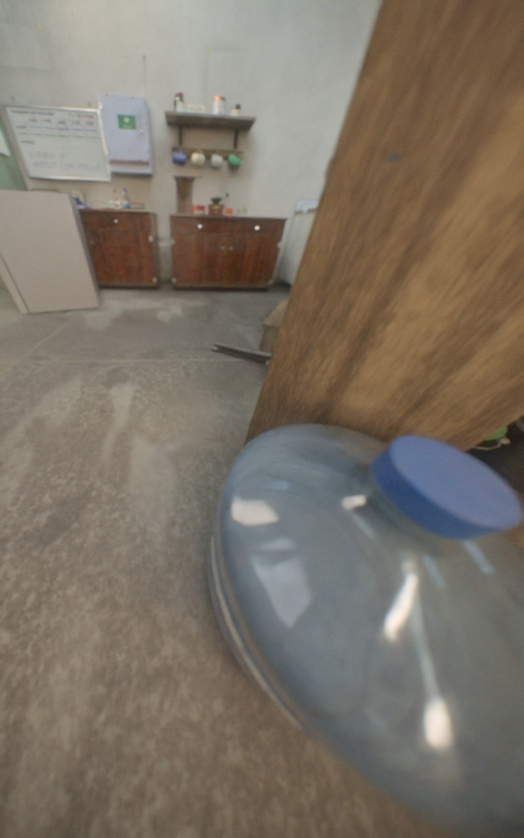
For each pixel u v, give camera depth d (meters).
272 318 0.970
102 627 0.326
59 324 1.321
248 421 0.687
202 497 0.488
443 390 0.261
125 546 0.409
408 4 0.145
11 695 0.277
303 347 0.310
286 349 0.324
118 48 1.438
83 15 1.354
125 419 0.681
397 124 0.172
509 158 0.159
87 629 0.324
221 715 0.269
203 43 1.445
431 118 0.164
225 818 0.222
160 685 0.286
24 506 0.463
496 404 0.245
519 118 0.149
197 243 1.830
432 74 0.155
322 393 0.338
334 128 1.734
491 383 0.237
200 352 1.067
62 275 1.385
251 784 0.236
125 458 0.566
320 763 0.246
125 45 1.432
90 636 0.318
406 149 0.177
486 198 0.173
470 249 0.191
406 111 0.167
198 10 1.367
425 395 0.273
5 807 0.223
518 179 0.162
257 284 2.083
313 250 0.242
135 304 1.709
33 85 1.513
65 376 0.866
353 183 0.201
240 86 1.570
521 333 0.206
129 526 0.437
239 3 1.360
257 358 0.529
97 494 0.488
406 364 0.264
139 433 0.636
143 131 1.578
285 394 0.371
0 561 0.386
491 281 0.196
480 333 0.219
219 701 0.277
